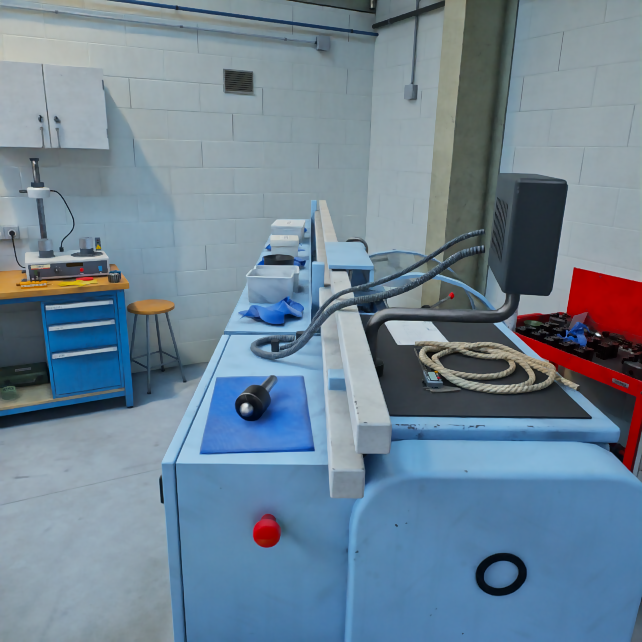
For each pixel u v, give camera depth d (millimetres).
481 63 3373
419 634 904
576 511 838
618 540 856
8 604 2194
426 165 4202
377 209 4871
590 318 3031
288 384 1102
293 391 1071
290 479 836
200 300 4546
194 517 853
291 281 1679
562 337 2780
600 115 2894
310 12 4308
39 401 3568
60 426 3586
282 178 4578
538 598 886
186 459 833
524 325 3085
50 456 3239
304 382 1117
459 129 3432
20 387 3764
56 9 3566
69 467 3134
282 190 4607
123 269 4200
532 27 3206
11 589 2268
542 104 3206
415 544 851
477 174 3593
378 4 4509
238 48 4139
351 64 4578
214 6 3986
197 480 833
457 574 869
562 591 883
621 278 2842
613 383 2342
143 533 2615
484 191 3659
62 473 3075
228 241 4516
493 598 885
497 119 3505
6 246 3805
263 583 892
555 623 902
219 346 1310
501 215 1001
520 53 3304
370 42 4602
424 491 823
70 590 2270
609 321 2930
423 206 4293
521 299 3519
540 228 889
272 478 835
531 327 2846
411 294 4565
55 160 3798
